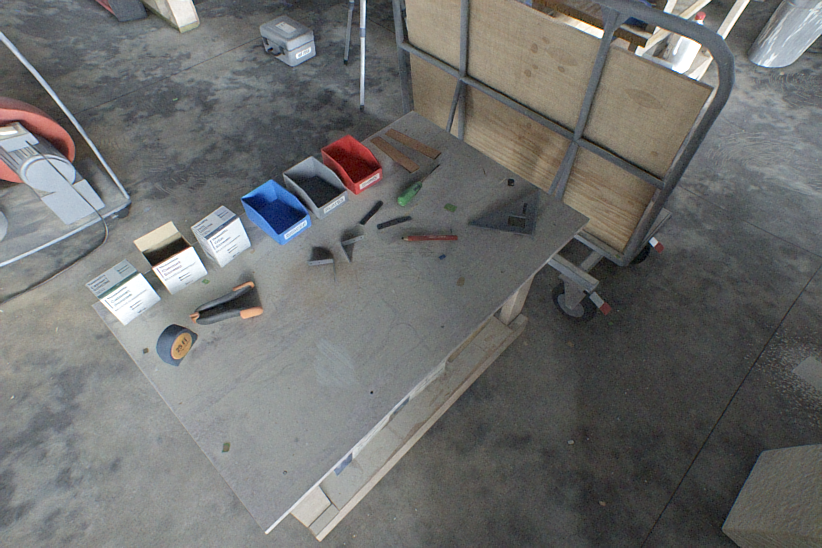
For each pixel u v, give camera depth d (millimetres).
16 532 1598
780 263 2280
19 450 1732
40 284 2124
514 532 1597
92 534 1580
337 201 1321
